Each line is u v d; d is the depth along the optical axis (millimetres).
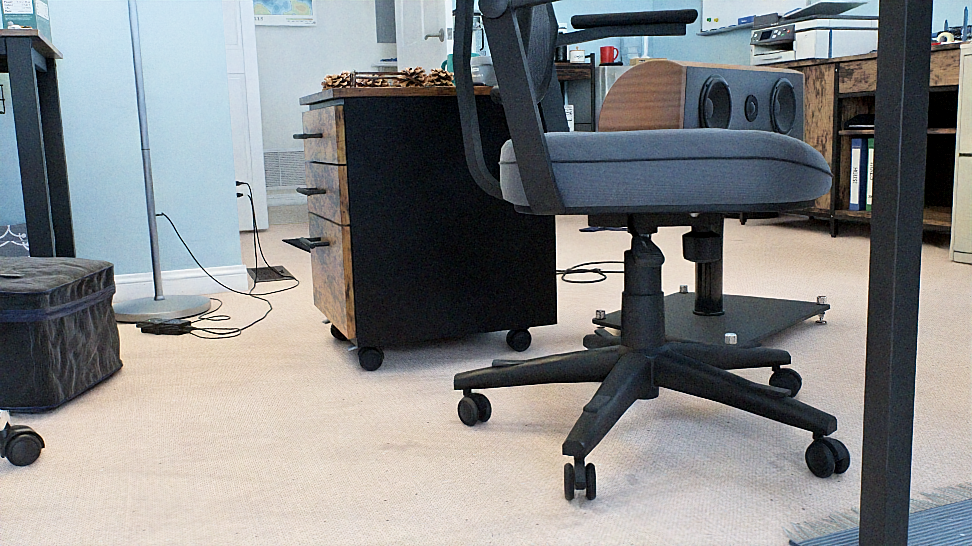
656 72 1715
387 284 1763
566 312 2329
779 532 1044
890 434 889
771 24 3901
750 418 1449
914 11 827
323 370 1831
